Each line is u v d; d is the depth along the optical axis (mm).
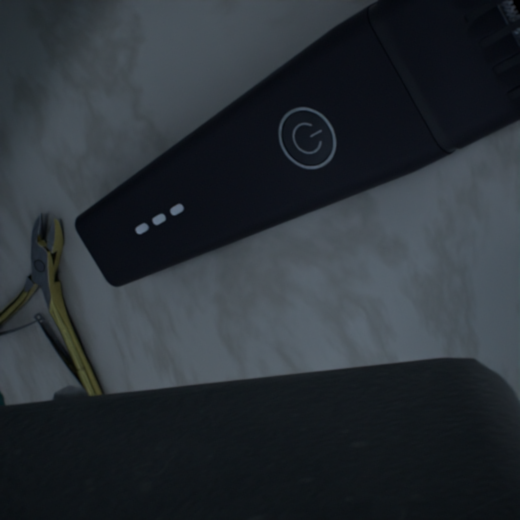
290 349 338
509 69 248
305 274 325
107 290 363
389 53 260
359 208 308
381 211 305
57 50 335
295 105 278
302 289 327
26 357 392
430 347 315
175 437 50
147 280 353
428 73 257
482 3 245
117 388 377
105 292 363
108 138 339
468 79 253
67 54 334
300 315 331
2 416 55
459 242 298
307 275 325
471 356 310
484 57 250
